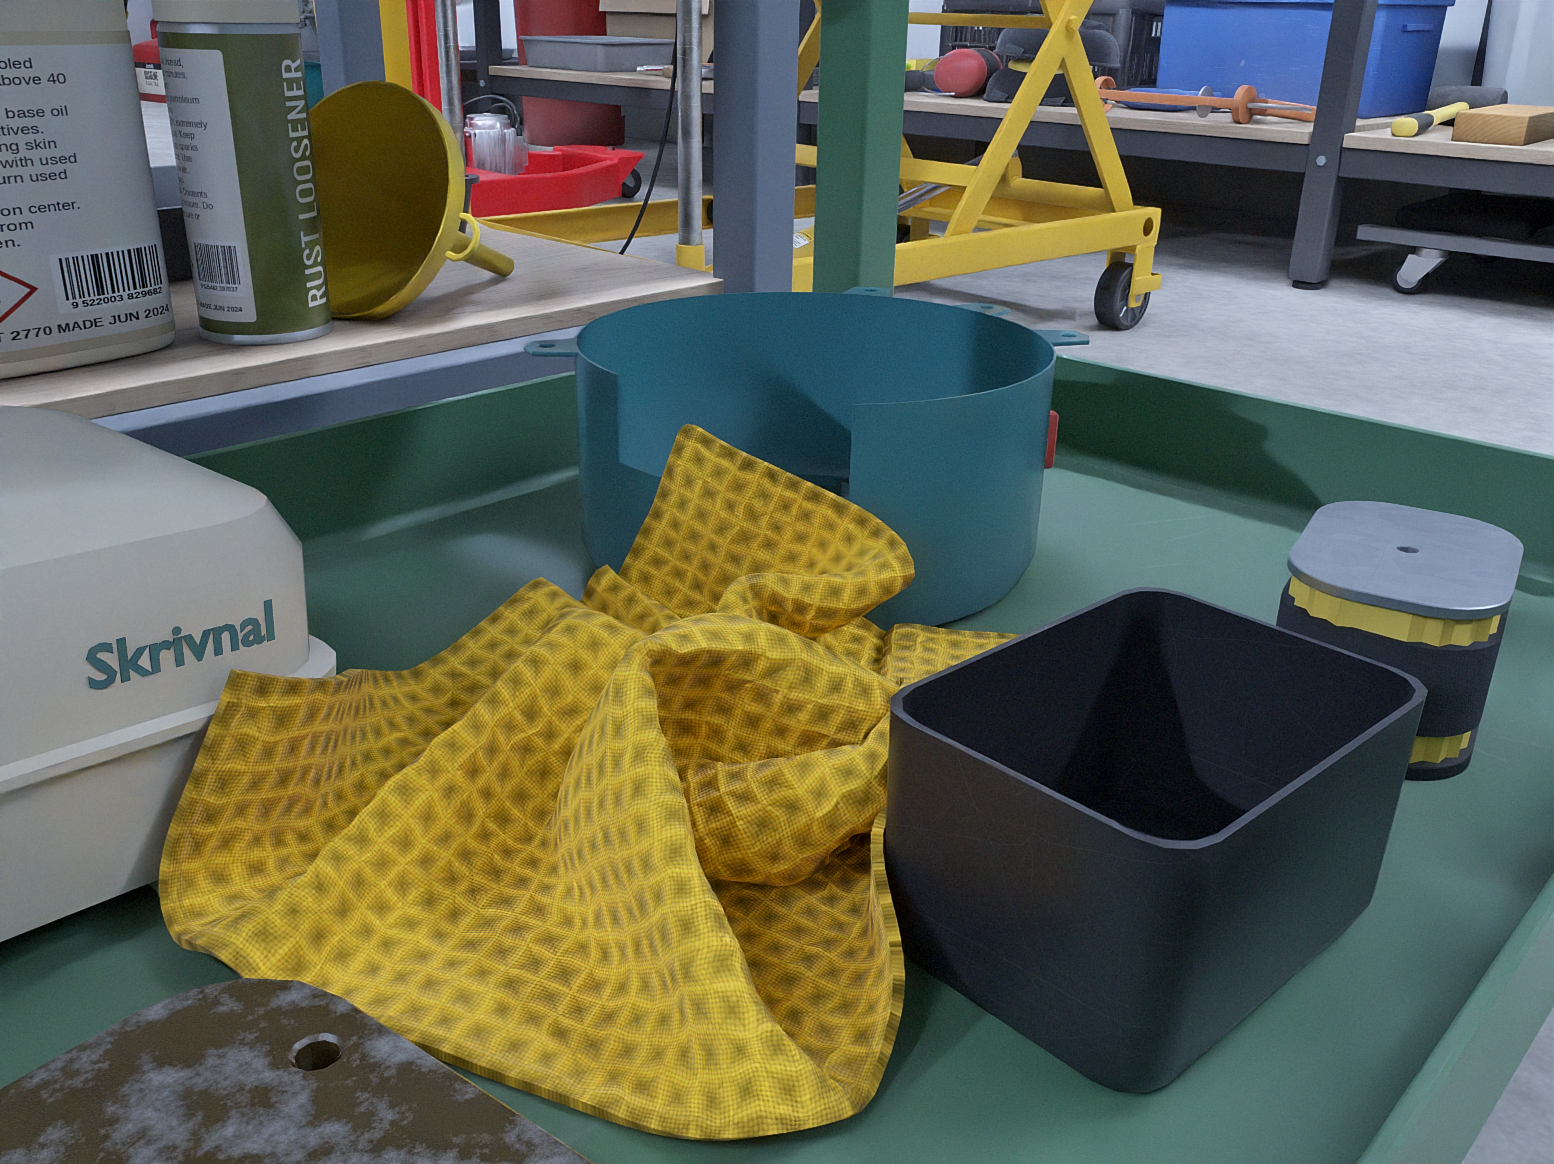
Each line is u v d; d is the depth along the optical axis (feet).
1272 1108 0.984
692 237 3.921
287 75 2.133
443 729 1.439
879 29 2.340
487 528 2.013
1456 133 5.953
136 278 2.116
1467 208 6.549
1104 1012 0.955
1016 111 4.813
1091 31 7.352
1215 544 2.016
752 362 2.159
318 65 14.382
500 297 2.629
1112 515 2.121
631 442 2.072
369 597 1.776
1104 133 5.246
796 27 2.671
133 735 1.076
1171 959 0.919
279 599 1.162
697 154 3.838
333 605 1.751
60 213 1.997
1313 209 6.411
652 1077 0.974
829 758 1.150
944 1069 1.013
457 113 4.695
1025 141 7.354
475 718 1.237
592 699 1.317
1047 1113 0.975
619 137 12.087
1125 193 5.461
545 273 2.863
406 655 1.624
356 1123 0.838
